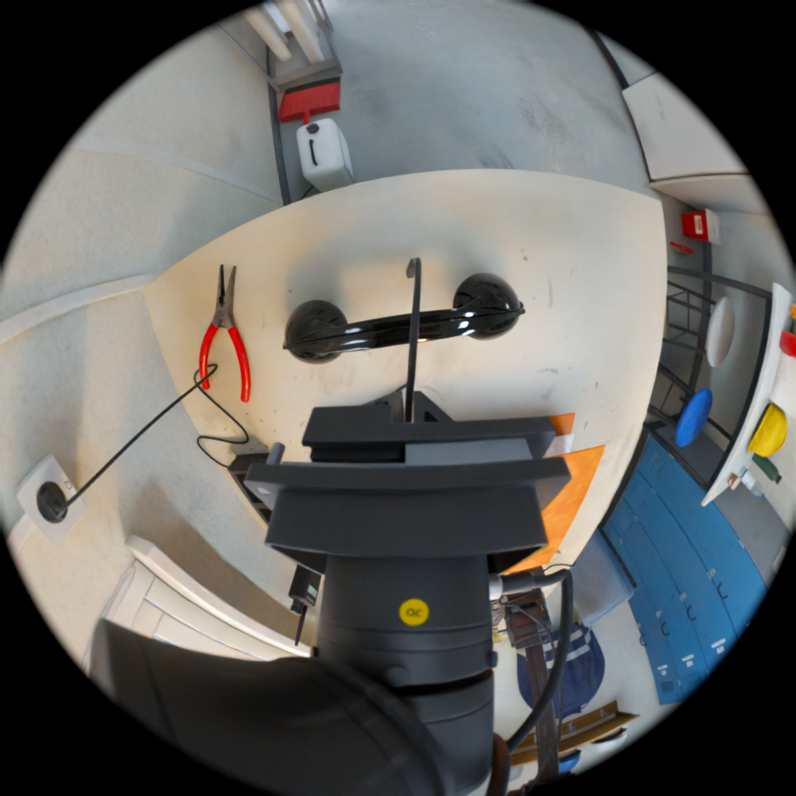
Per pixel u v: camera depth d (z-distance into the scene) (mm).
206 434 332
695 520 612
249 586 363
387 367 275
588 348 253
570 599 68
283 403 300
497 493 67
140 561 174
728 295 516
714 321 419
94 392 164
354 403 297
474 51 342
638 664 514
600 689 519
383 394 290
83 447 139
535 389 281
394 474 71
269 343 265
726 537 363
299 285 235
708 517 523
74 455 123
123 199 149
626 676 491
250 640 290
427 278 231
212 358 273
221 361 275
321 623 54
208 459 364
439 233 210
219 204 385
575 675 683
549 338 251
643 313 223
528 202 186
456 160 662
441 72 439
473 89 477
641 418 296
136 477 213
